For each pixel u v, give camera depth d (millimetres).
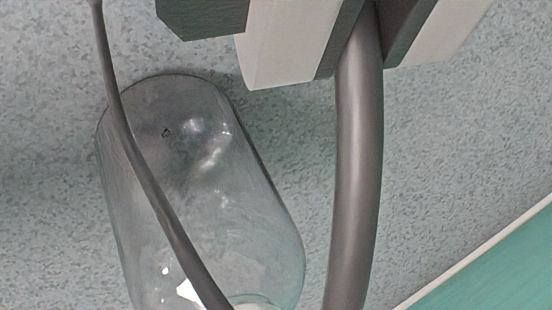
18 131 307
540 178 432
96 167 330
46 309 368
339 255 68
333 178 379
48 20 285
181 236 153
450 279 450
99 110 315
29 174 321
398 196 401
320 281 419
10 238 336
